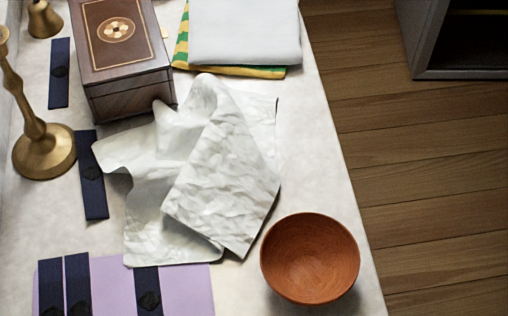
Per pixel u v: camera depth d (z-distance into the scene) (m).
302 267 0.738
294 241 0.747
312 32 2.275
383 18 2.319
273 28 0.950
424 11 1.951
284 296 0.670
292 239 0.746
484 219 1.816
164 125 0.822
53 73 0.929
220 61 0.911
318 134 0.862
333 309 0.715
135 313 0.710
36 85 0.919
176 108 0.891
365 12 2.338
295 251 0.747
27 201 0.802
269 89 0.911
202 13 0.962
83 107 0.894
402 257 1.748
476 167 1.924
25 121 0.779
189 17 0.969
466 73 2.093
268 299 0.723
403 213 1.831
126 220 0.770
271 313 0.713
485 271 1.719
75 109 0.892
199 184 0.762
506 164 1.930
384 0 2.378
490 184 1.887
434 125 2.022
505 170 1.917
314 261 0.742
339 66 2.175
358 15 2.328
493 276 1.710
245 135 0.787
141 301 0.717
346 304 0.719
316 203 0.798
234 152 0.773
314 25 2.296
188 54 0.928
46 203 0.800
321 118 0.879
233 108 0.792
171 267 0.743
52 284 0.730
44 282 0.731
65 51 0.957
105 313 0.710
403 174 1.911
